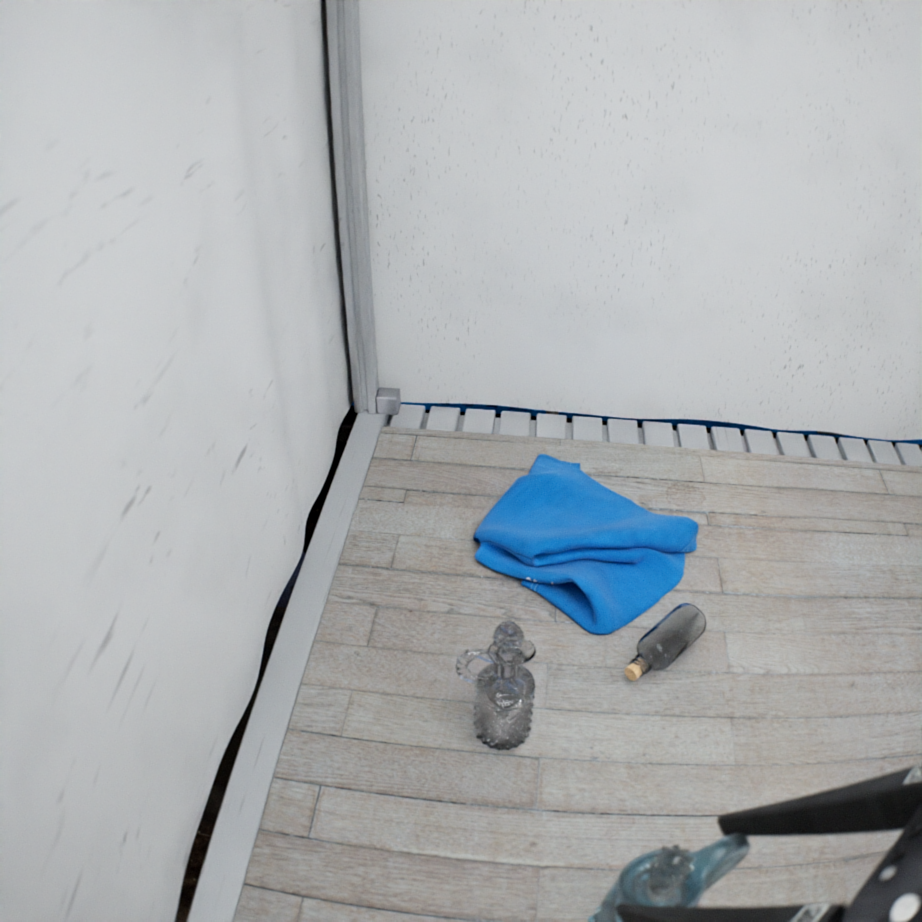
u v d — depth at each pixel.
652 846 0.605
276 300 0.760
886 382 1.001
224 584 0.655
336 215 0.945
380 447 1.034
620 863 0.594
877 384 1.006
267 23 0.629
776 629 0.791
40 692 0.385
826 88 0.777
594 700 0.729
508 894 0.575
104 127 0.398
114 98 0.401
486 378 1.088
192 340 0.567
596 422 1.083
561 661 0.767
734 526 0.916
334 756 0.680
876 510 0.935
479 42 0.809
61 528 0.412
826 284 0.929
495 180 0.913
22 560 0.371
